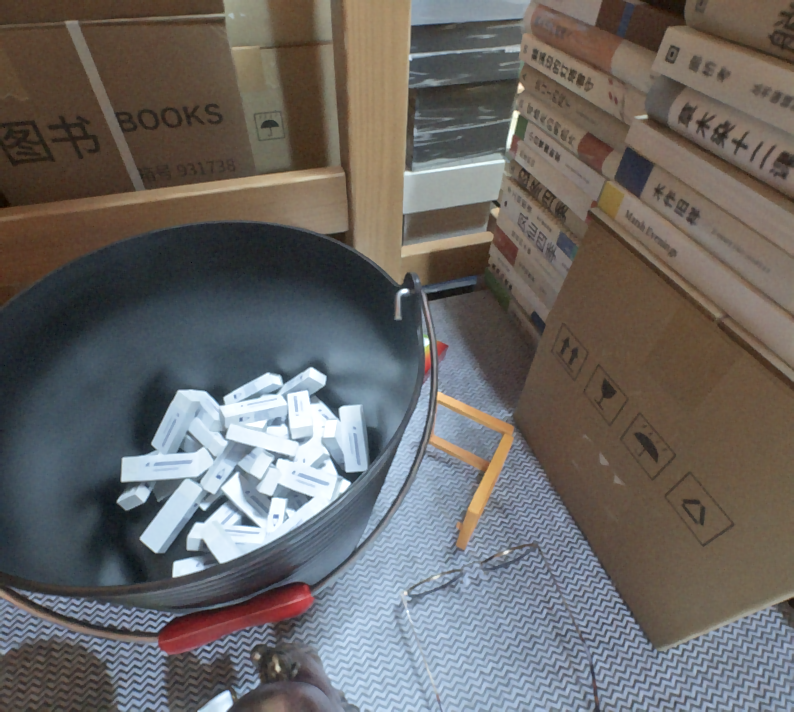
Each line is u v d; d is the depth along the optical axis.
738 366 0.266
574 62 0.428
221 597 0.282
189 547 0.413
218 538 0.392
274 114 0.872
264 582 0.289
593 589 0.433
